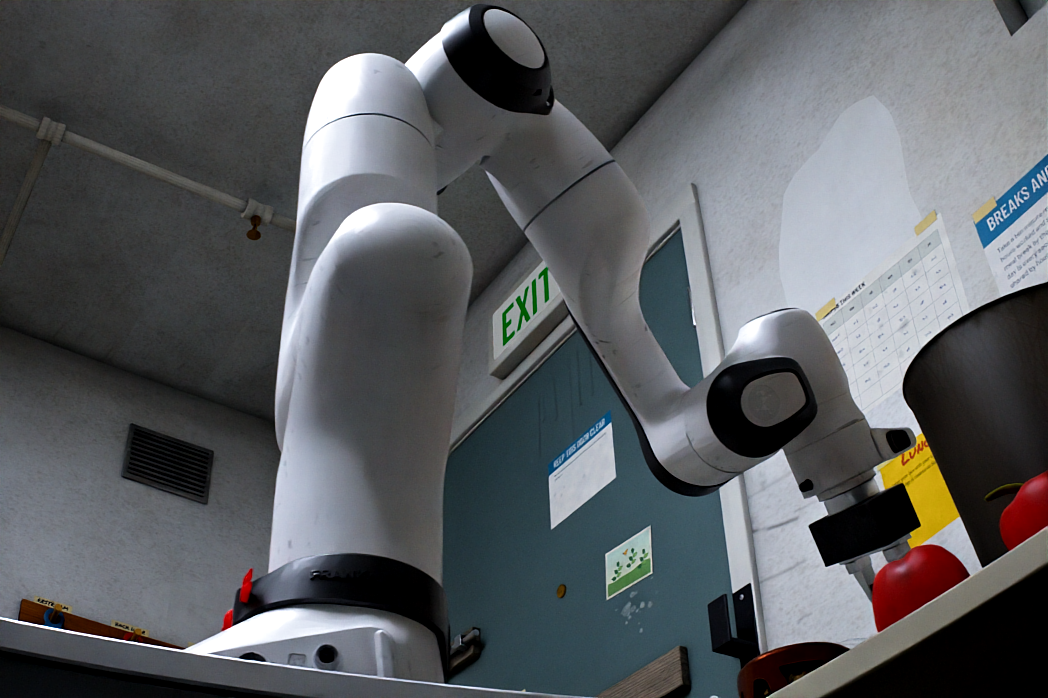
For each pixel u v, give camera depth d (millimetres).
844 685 795
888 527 1141
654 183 2507
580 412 2469
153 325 3127
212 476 3241
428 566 768
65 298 3039
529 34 1087
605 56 2519
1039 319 962
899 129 1885
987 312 992
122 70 2502
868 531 1153
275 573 744
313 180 960
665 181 2471
